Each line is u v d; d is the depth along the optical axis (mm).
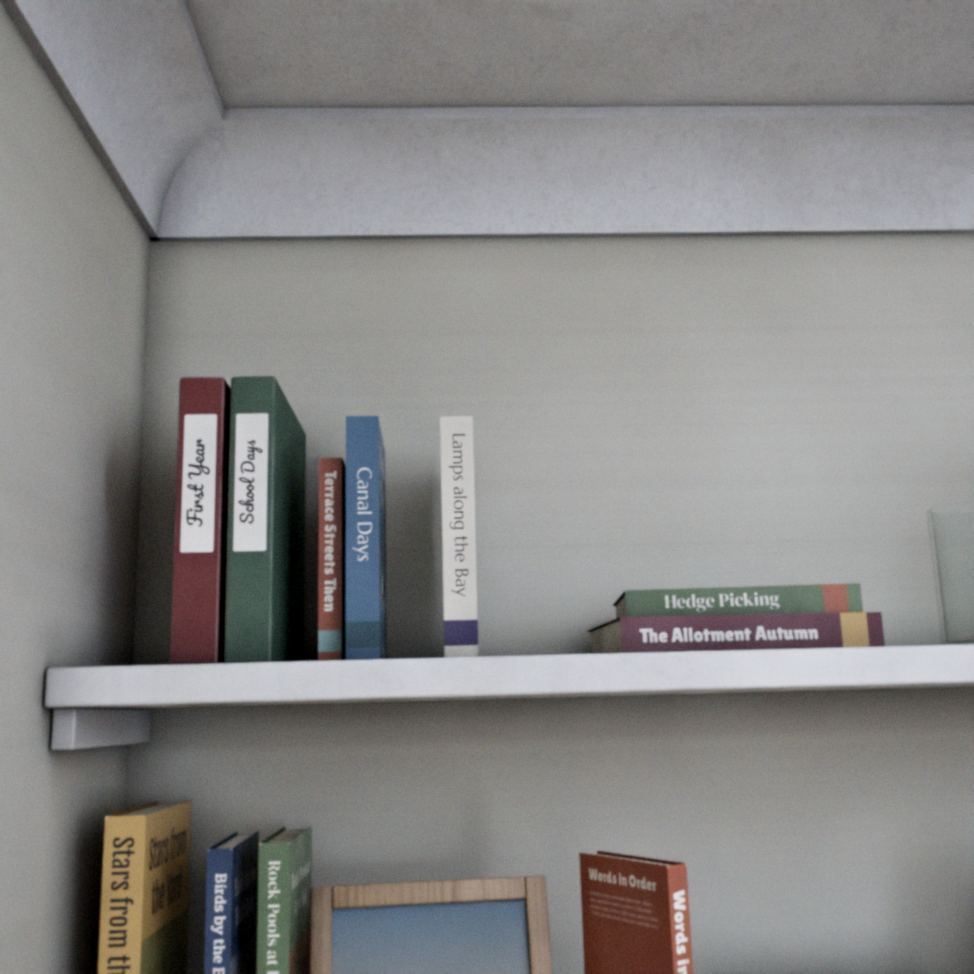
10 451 761
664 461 1114
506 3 931
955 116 1109
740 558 1095
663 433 1120
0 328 748
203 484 879
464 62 1014
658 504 1104
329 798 1031
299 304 1136
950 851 1040
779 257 1167
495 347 1134
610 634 937
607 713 1057
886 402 1136
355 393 1118
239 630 855
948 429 1132
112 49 918
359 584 891
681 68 1033
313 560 1079
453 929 901
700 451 1117
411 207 1148
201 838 1019
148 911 853
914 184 1167
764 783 1048
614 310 1147
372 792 1033
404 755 1042
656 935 830
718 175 1155
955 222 1171
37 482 811
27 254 800
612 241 1164
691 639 888
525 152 1132
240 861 879
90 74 905
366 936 890
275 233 1142
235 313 1132
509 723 1052
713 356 1140
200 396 895
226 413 905
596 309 1147
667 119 1099
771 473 1115
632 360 1136
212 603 859
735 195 1162
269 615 858
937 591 1094
